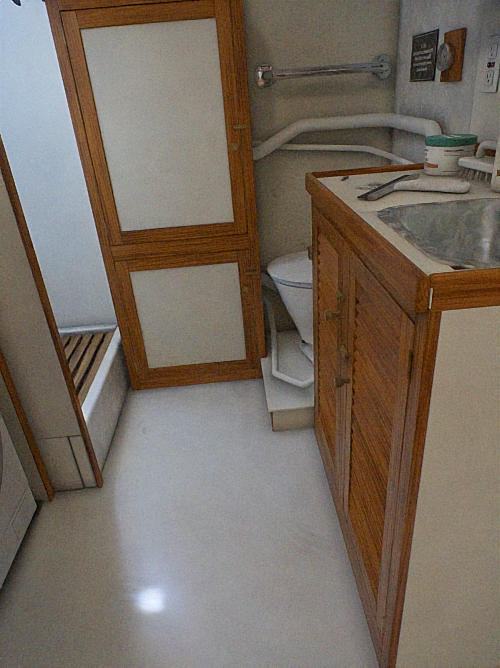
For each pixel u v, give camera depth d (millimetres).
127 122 1504
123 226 1656
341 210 864
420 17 1445
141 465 1560
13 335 1219
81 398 1586
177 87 1467
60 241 1886
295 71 1592
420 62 1467
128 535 1311
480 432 637
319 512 1335
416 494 685
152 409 1838
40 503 1425
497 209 866
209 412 1793
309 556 1211
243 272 1756
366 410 899
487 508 708
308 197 1875
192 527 1320
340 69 1597
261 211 1889
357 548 1080
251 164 1581
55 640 1065
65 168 1761
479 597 811
